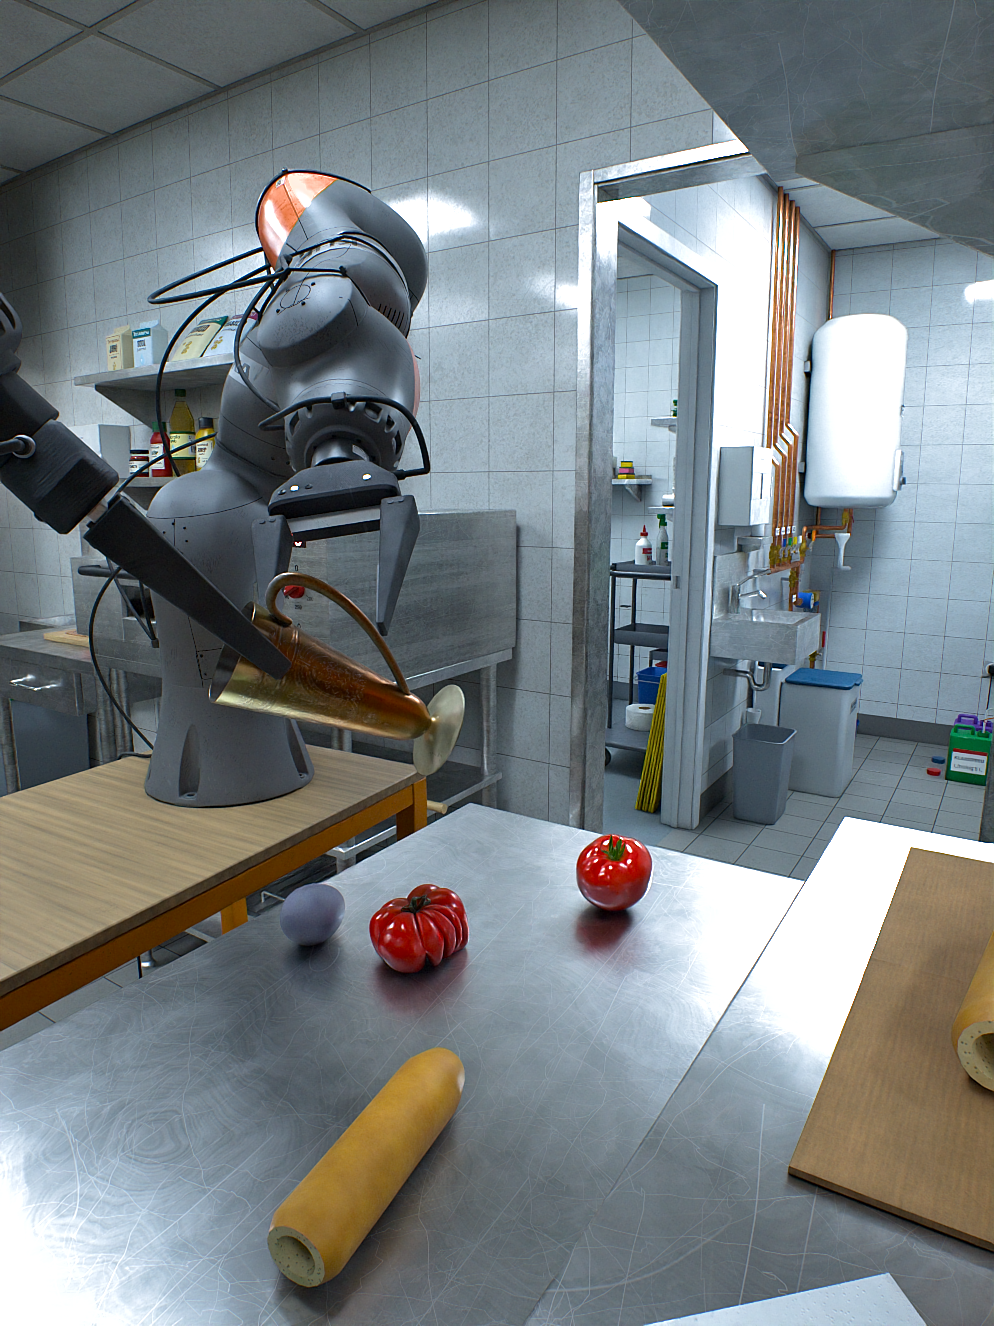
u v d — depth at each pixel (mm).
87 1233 498
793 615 3507
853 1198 359
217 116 2639
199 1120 598
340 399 661
